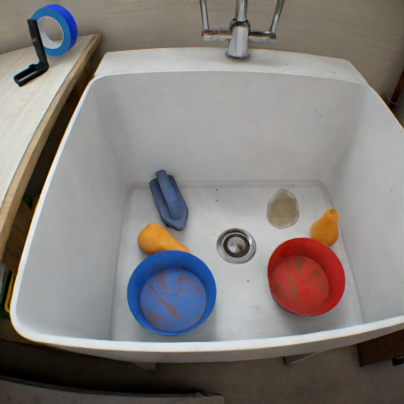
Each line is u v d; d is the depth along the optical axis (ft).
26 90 1.461
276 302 1.821
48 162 3.152
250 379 3.088
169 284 1.910
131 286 1.757
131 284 1.760
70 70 1.571
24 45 1.952
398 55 2.030
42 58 1.517
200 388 3.034
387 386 2.844
